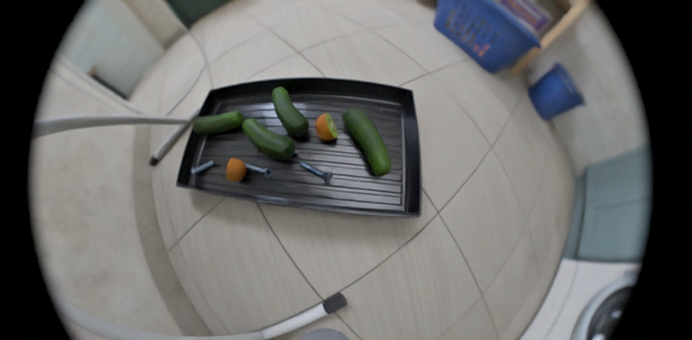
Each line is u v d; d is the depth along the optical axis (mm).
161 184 274
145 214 215
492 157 298
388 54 359
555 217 259
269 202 224
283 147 241
